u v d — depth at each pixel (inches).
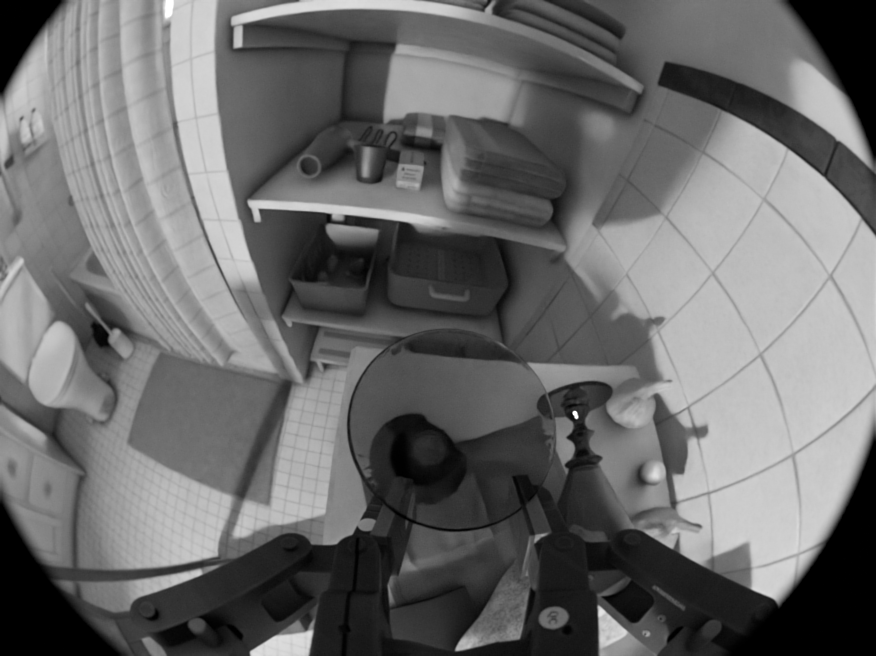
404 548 2.67
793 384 2.55
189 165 13.21
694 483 5.69
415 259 36.50
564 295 20.12
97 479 14.12
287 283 29.67
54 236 16.11
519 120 31.99
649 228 11.49
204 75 8.76
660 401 9.40
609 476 7.08
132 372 30.38
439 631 3.25
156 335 27.47
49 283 16.13
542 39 9.22
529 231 20.25
